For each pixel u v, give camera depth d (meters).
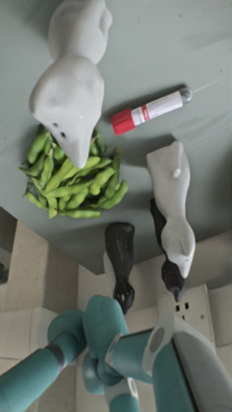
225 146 0.243
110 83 0.188
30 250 0.508
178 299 0.259
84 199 0.301
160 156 0.241
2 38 0.149
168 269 0.253
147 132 0.229
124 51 0.168
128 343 0.073
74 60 0.087
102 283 0.513
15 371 0.074
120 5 0.141
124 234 0.338
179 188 0.220
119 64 0.176
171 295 0.357
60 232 0.364
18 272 0.502
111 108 0.207
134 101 0.202
